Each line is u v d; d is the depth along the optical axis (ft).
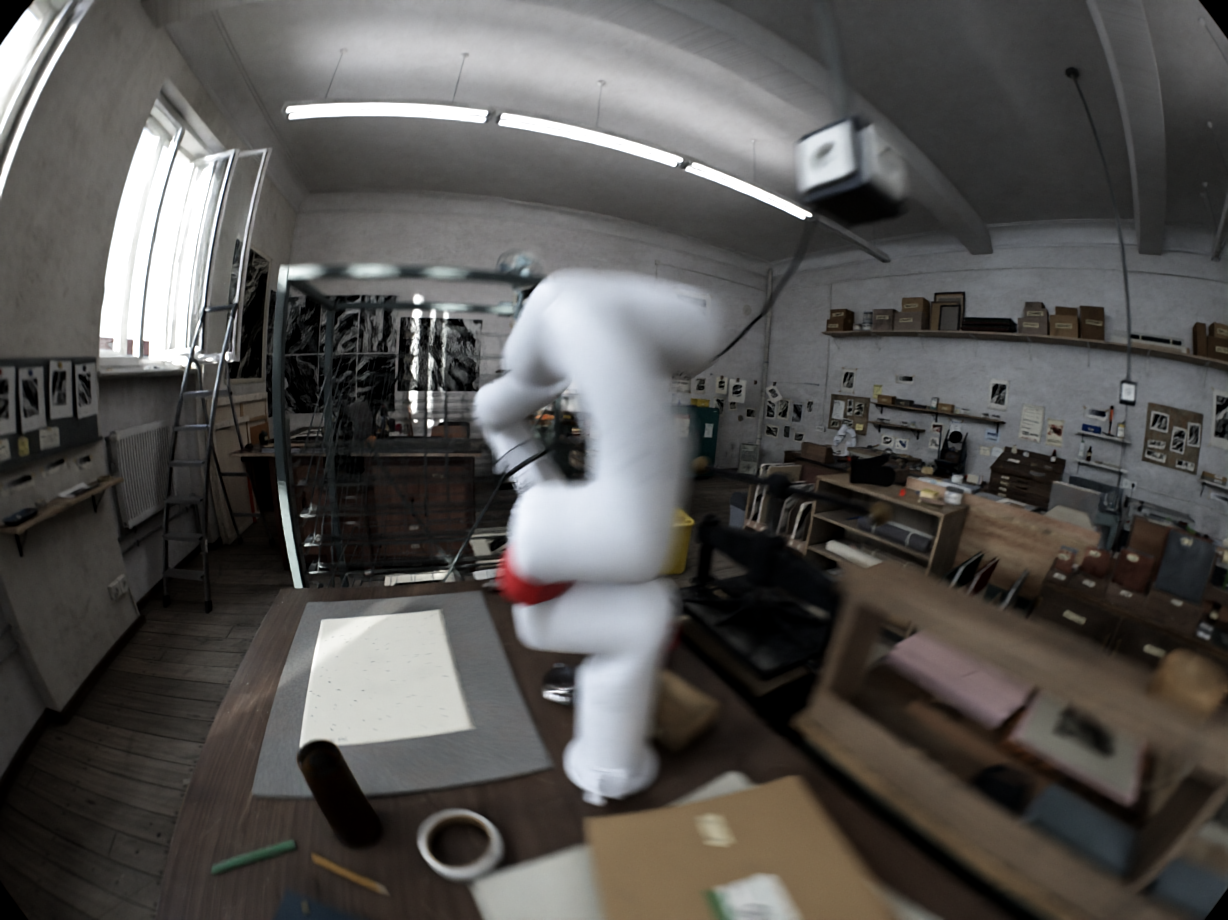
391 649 2.263
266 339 11.920
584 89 8.208
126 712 2.506
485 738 1.707
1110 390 7.328
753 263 22.126
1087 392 8.221
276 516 7.856
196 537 5.777
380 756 1.443
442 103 6.554
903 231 13.666
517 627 2.771
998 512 6.261
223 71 3.805
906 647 2.339
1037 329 9.280
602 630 1.330
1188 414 4.351
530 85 7.948
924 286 14.215
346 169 11.059
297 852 0.815
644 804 1.419
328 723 1.537
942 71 4.538
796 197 13.300
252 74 4.557
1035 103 3.752
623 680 1.376
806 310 20.849
